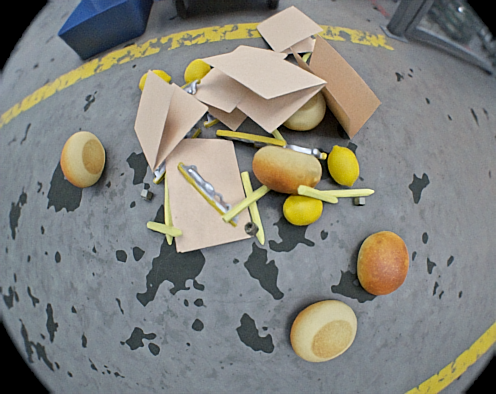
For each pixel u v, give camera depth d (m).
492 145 0.423
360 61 0.445
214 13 0.480
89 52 0.415
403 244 0.279
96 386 0.235
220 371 0.272
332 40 0.461
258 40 0.445
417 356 0.275
